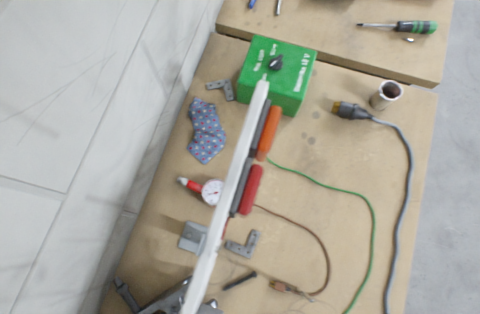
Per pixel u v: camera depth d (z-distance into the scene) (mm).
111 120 447
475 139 1680
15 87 269
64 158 366
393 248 666
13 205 309
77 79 346
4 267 323
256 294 641
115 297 640
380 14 826
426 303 1461
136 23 433
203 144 720
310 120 745
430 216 1570
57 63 309
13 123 278
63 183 379
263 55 679
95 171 446
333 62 823
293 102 671
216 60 789
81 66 346
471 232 1548
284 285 636
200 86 770
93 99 387
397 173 710
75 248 457
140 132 561
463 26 1873
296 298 639
